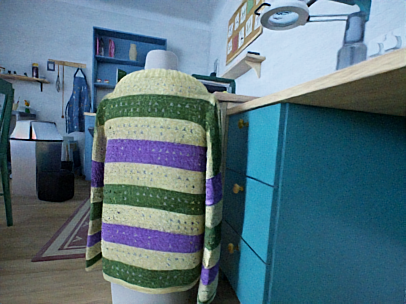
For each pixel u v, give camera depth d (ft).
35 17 9.399
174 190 2.187
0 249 3.650
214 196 2.229
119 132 2.249
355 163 2.096
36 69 9.281
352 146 2.069
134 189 2.224
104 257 2.404
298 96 1.611
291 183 1.938
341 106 1.883
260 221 2.085
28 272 3.105
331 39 3.631
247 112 2.468
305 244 2.037
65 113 9.789
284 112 1.868
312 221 2.033
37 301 2.595
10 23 9.210
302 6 2.361
